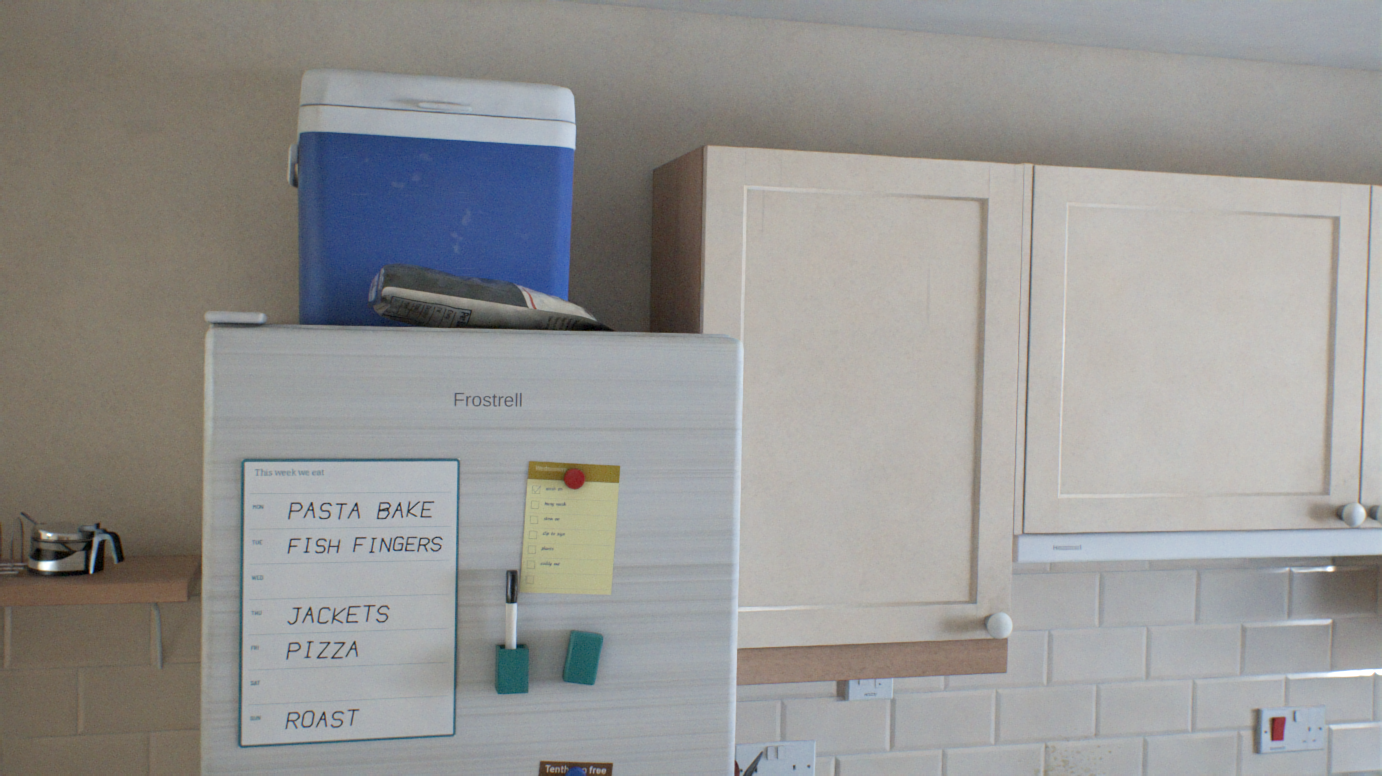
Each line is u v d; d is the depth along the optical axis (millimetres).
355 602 1484
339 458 1476
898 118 2344
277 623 1464
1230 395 2170
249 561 1454
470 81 1836
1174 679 2519
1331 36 2315
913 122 2352
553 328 1680
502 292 1650
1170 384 2141
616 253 2225
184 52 2044
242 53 2065
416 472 1496
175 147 2045
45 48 1995
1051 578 2443
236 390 1446
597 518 1552
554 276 1880
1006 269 2055
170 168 2045
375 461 1484
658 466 1569
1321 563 2591
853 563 2013
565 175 1881
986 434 2056
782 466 1979
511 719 1535
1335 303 2210
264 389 1454
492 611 1525
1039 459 2080
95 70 2013
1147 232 2121
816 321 1985
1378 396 2236
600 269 2219
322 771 1483
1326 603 2596
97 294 2024
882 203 2005
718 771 1600
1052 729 2454
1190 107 2491
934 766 2396
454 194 1833
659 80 2233
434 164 1823
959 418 2049
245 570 1453
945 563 2052
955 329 2042
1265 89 2531
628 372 1556
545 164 1866
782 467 1979
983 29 2319
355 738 1489
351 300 1802
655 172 2218
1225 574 2536
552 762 1548
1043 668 2445
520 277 1865
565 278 1897
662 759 1582
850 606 2011
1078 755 2469
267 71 2075
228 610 1452
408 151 1812
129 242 2033
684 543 1580
